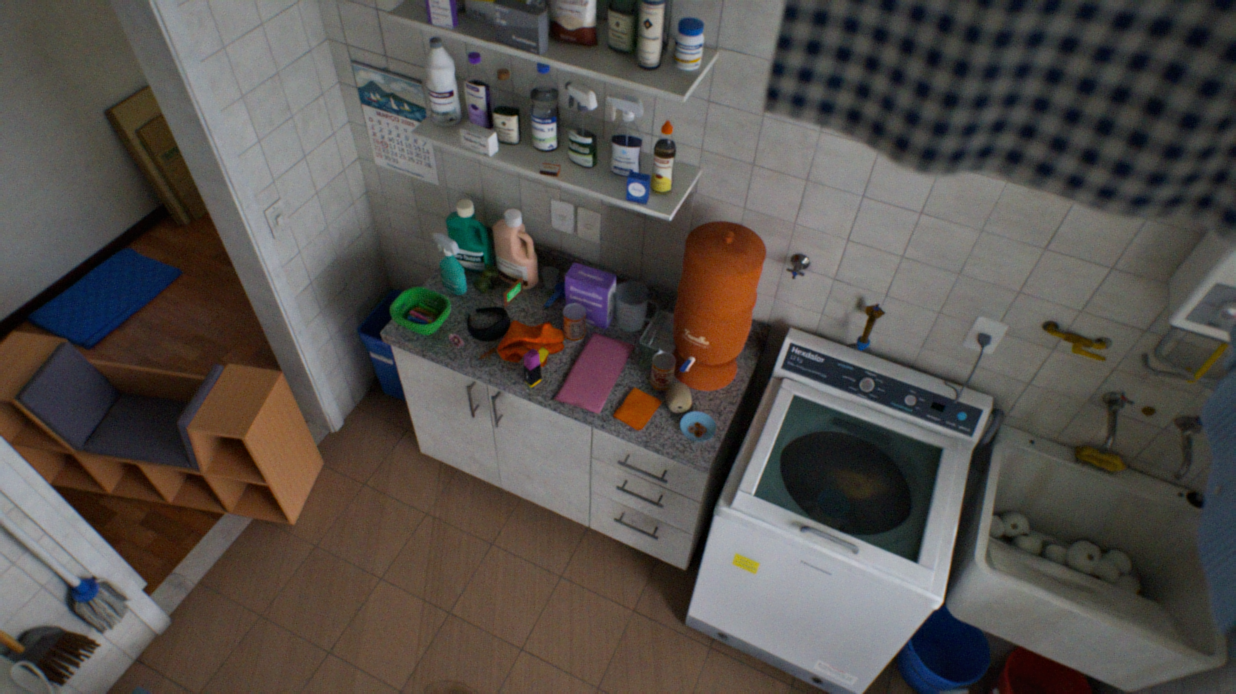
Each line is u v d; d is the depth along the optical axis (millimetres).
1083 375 2174
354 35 2485
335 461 3283
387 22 2390
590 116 2299
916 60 539
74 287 3844
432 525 3102
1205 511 851
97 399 2962
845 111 595
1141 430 2217
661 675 2749
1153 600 2305
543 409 2527
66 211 3757
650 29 1824
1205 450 2172
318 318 3007
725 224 2193
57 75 3506
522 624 2853
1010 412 2377
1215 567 802
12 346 2857
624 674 2748
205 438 2787
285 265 2734
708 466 2290
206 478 2905
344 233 2973
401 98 2576
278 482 2906
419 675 2728
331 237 2911
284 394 2853
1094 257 1926
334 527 3086
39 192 3610
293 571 2964
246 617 2847
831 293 2360
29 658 2241
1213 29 467
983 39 503
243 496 3148
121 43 3721
